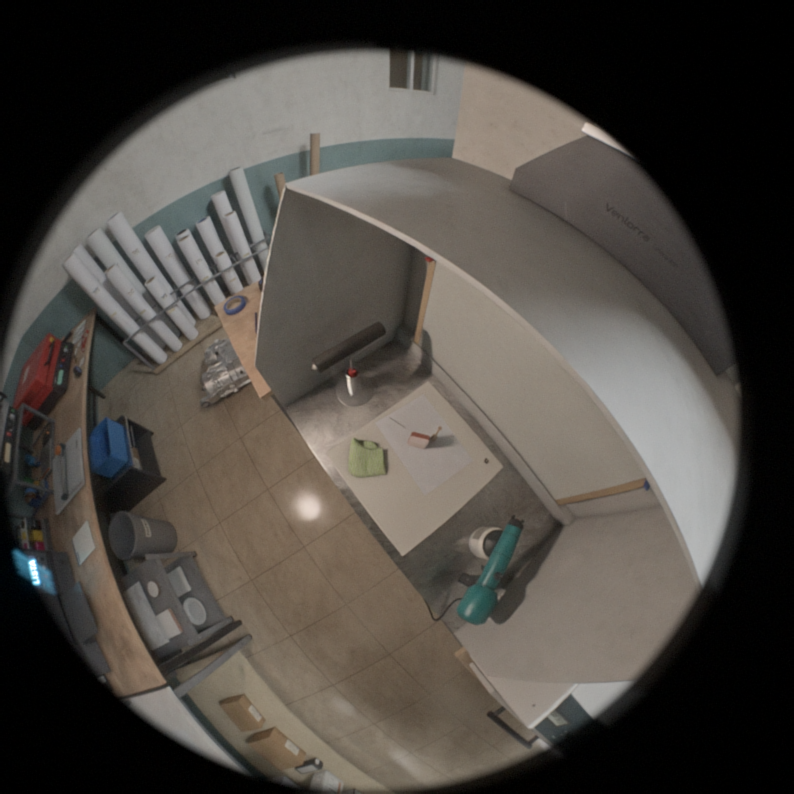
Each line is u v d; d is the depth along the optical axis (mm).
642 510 396
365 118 1383
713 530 91
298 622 1261
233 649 971
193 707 777
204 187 1284
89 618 417
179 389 1914
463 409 911
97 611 517
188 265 1769
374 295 741
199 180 1205
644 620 183
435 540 744
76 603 436
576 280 207
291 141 1333
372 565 1409
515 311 180
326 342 788
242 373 1687
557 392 509
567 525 682
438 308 714
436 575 700
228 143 1073
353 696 1044
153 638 815
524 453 746
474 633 547
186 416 1810
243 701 833
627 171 131
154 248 1302
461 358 771
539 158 229
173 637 840
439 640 1198
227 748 638
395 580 1369
